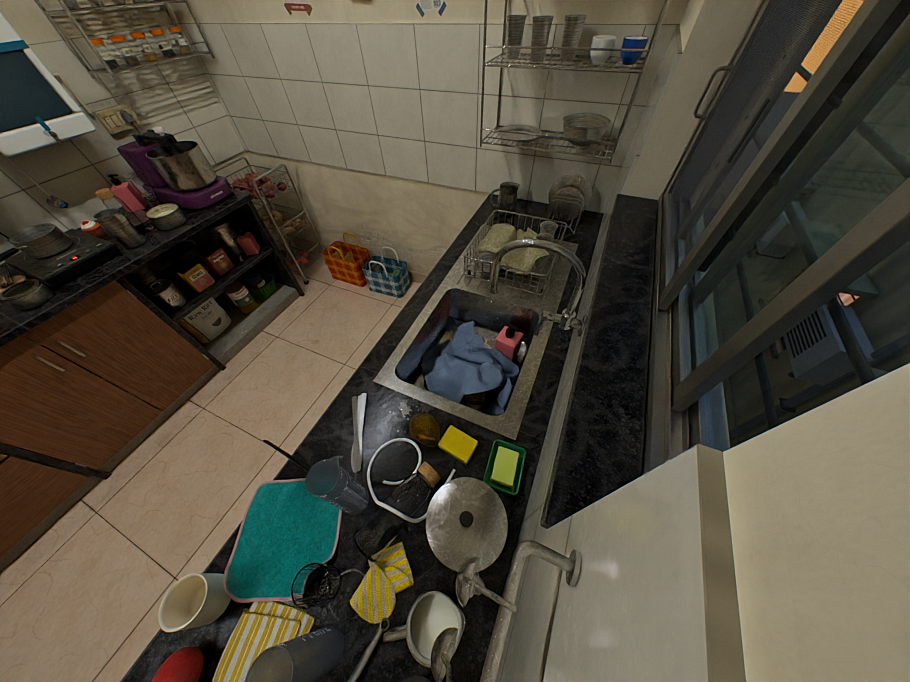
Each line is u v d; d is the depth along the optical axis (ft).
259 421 5.786
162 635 1.933
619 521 0.655
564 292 3.781
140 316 4.925
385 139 5.554
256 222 6.333
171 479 5.172
